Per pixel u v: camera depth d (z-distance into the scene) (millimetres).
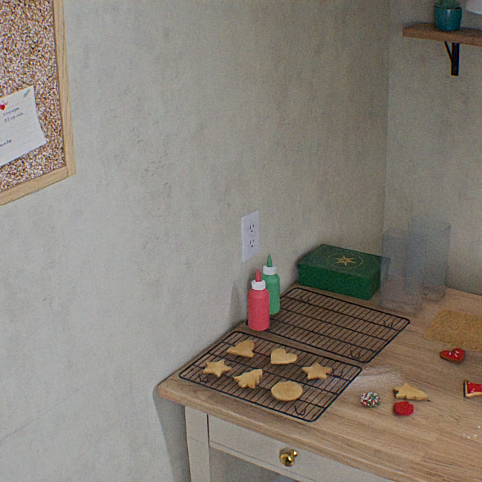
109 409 1670
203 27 1661
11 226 1342
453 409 1636
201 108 1718
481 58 2293
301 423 1619
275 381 1763
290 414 1616
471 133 2399
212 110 1752
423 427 1586
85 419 1610
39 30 1275
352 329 1959
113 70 1467
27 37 1257
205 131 1748
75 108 1408
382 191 2627
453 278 2610
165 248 1718
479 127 2377
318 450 1557
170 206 1702
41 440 1510
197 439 1811
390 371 1782
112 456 1711
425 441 1543
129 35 1481
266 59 1887
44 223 1406
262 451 1709
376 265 2136
